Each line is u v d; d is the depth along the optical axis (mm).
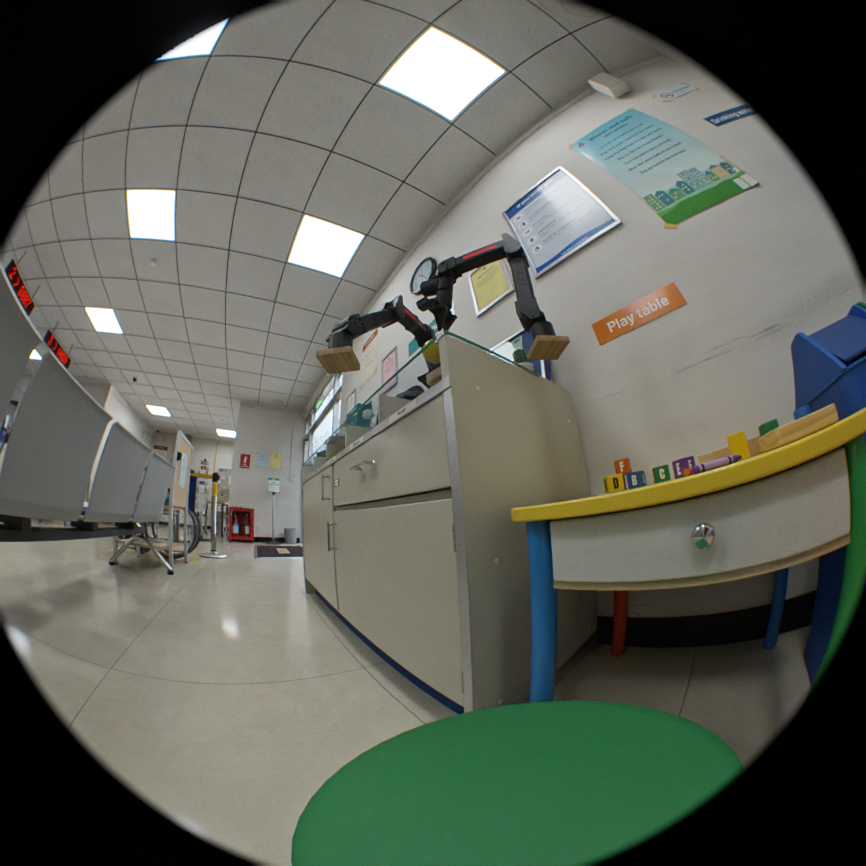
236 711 293
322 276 2292
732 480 146
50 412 230
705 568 165
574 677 446
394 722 370
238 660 524
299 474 5067
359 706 424
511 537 465
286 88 511
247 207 1356
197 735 162
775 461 106
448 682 371
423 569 484
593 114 546
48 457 234
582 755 80
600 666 454
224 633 677
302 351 3476
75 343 1634
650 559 224
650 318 597
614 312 701
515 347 1019
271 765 170
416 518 524
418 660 452
